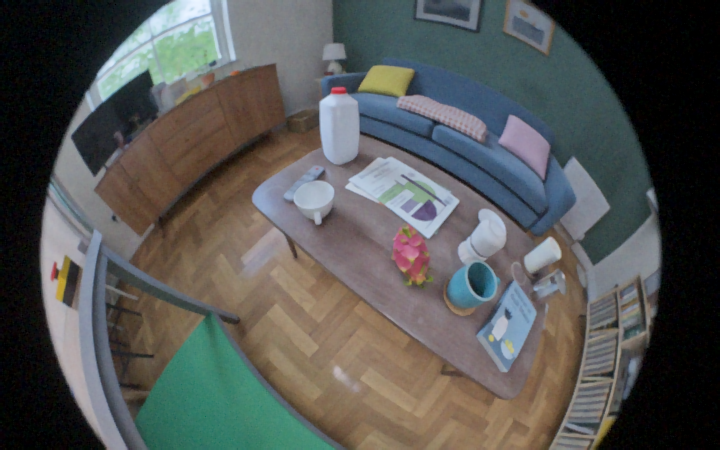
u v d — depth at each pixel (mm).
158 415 227
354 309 749
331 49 965
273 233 929
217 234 933
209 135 814
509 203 767
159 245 904
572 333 549
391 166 540
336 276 374
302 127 1441
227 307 731
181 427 245
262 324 706
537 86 367
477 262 288
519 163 684
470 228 437
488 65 553
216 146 920
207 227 963
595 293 547
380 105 901
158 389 300
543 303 292
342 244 408
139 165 464
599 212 417
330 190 419
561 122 405
